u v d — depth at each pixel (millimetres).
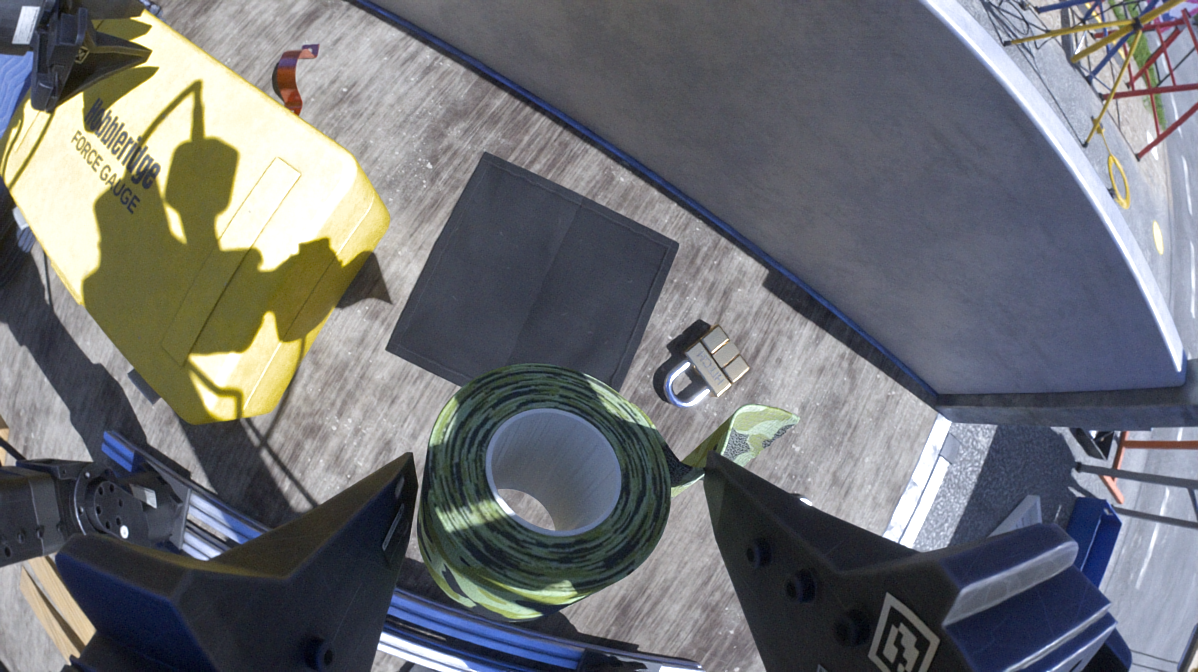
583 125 446
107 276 240
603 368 423
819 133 289
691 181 430
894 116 239
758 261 464
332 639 68
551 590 92
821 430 457
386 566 93
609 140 444
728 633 414
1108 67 1871
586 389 127
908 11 179
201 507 322
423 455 386
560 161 439
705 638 409
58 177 232
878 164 279
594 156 446
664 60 311
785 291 466
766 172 357
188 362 250
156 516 272
